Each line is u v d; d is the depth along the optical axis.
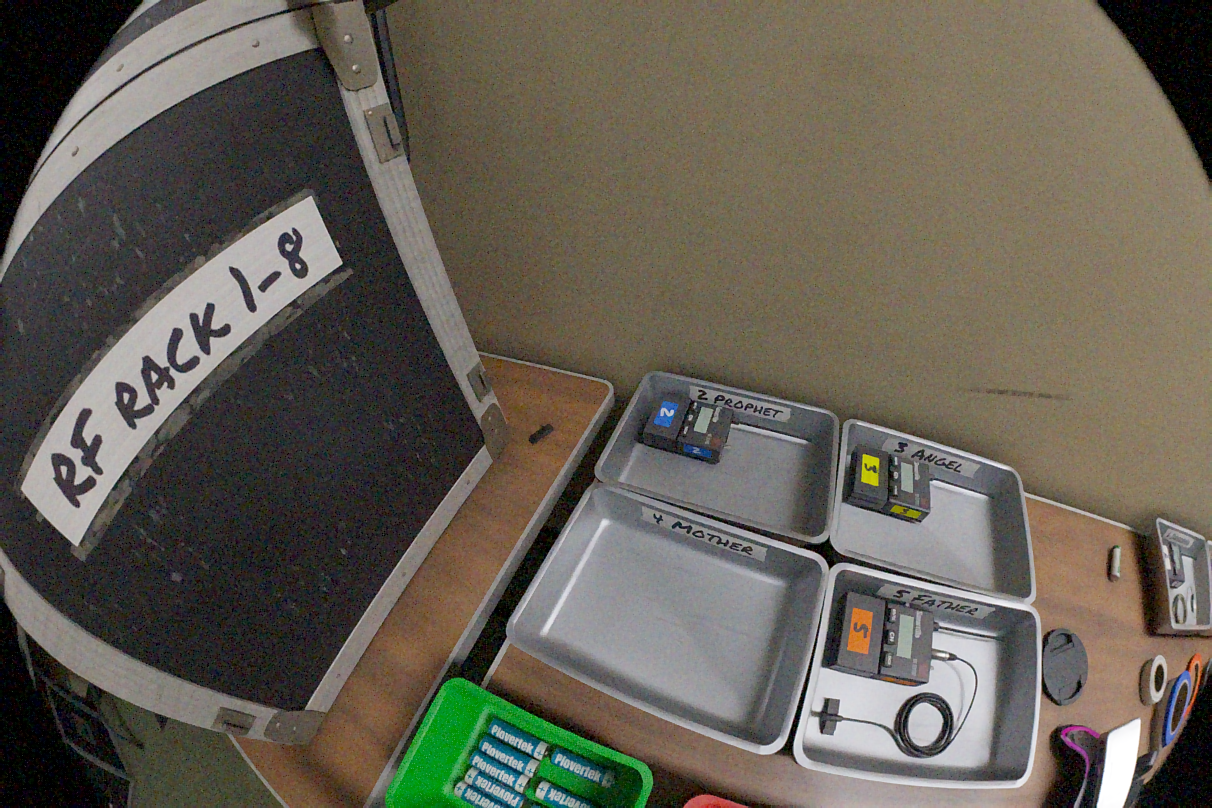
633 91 0.261
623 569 0.355
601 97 0.273
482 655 0.959
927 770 0.200
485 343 0.588
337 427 0.254
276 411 0.206
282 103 0.141
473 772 0.234
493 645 0.977
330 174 0.191
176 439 0.146
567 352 0.529
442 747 0.232
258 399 0.193
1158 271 0.131
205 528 0.168
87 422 0.093
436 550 0.382
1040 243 0.198
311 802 0.210
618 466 0.416
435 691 0.291
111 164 0.066
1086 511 0.319
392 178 0.232
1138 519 0.269
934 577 0.273
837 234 0.284
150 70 0.056
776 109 0.233
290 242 0.184
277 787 0.211
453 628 0.329
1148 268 0.139
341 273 0.225
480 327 0.564
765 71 0.215
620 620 0.324
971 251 0.236
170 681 0.133
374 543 0.309
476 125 0.327
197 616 0.161
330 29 0.137
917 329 0.307
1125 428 0.231
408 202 0.252
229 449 0.180
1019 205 0.191
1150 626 0.187
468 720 0.261
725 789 0.229
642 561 0.359
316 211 0.192
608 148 0.307
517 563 0.384
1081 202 0.156
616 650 0.308
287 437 0.217
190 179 0.114
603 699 0.284
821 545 0.353
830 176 0.253
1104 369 0.219
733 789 0.228
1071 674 0.204
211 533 0.173
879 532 0.350
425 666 0.305
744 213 0.306
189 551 0.158
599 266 0.407
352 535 0.285
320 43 0.138
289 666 0.233
